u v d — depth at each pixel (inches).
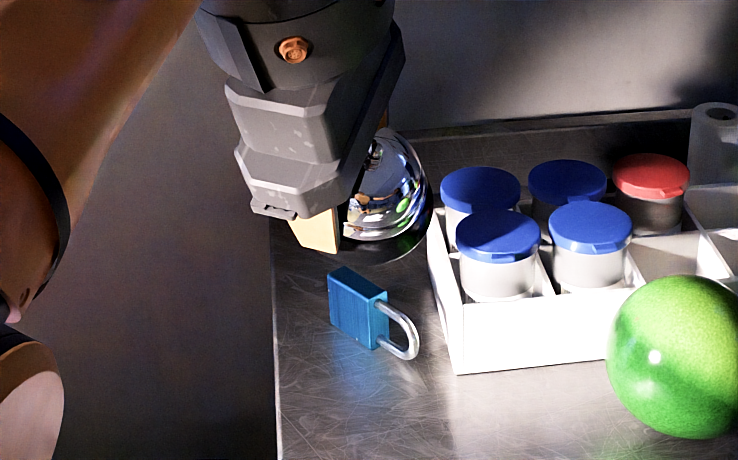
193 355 40.16
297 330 28.47
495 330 25.93
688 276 22.90
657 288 22.67
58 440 41.75
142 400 41.06
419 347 26.41
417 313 28.84
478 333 25.93
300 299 29.67
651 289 22.76
